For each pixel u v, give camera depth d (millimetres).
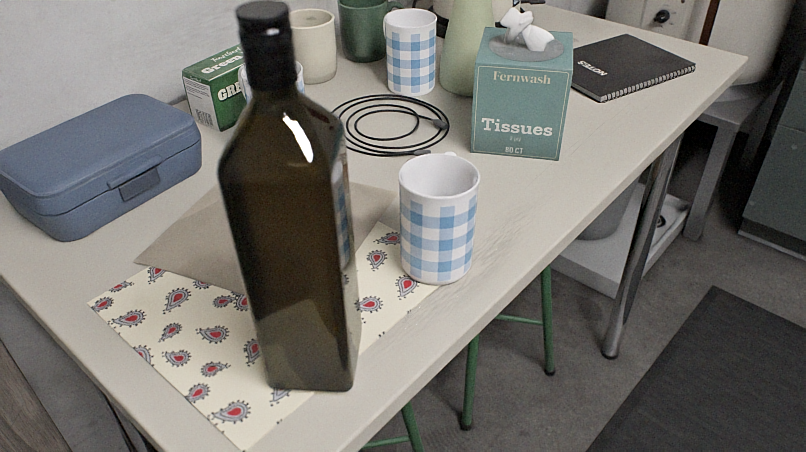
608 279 1614
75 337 584
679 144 1121
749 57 1604
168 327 588
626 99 930
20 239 698
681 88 955
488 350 1513
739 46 1576
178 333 582
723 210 1924
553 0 1716
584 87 936
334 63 983
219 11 950
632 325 1567
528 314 1602
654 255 1695
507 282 632
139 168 708
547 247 673
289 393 529
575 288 1672
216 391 531
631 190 1673
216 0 939
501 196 746
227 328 586
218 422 507
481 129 796
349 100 932
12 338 907
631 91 935
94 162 681
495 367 1473
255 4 367
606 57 1018
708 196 1720
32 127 810
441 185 636
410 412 1089
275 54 365
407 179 613
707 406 1373
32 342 935
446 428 1348
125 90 887
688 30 1571
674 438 1313
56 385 998
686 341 1517
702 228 1812
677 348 1502
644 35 1116
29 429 869
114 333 587
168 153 739
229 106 865
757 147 2027
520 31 756
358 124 884
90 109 859
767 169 1627
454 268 614
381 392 531
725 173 2079
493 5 1068
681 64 994
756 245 1794
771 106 1938
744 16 1527
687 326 1556
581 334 1547
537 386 1429
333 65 982
